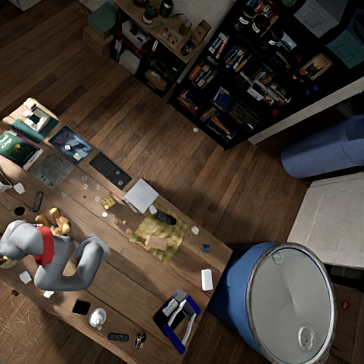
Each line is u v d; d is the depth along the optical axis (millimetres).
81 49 2348
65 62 2251
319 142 2399
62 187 1274
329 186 2598
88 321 1147
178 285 1341
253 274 1247
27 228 840
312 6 1202
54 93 2133
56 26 2323
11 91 2009
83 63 2314
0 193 1168
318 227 2348
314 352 1267
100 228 1283
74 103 2172
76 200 1280
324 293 1395
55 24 2325
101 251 1017
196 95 2470
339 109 3580
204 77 2063
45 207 1219
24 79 2074
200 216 2296
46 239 792
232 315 1402
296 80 1635
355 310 1800
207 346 1988
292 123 2247
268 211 2592
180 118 2528
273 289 1285
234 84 1865
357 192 2243
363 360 1656
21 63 2104
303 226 2505
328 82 1581
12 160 1189
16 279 1096
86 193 1308
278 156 2869
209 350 1984
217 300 1543
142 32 2234
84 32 2256
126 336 1174
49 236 802
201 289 1380
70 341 1680
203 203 2345
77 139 1369
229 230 2362
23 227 859
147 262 1318
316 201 2603
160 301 1285
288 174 2846
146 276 1296
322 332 1317
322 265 1423
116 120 2269
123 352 1162
